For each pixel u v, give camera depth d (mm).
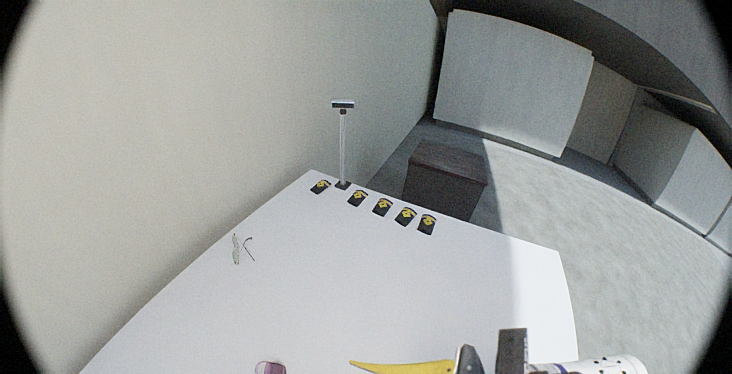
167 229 441
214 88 492
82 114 151
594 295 929
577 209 1993
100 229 228
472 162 1487
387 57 1713
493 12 3888
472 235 703
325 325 421
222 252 555
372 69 1508
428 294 507
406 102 2900
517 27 2859
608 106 3866
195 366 249
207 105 491
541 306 424
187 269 467
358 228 716
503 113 3983
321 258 596
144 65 266
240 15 455
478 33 3345
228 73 518
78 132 150
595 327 699
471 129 4682
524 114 3735
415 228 730
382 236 691
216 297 423
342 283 530
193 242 544
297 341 376
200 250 576
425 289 521
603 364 60
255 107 676
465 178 1296
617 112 3701
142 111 304
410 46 2294
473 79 3941
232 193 684
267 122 758
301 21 701
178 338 288
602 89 3771
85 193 186
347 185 914
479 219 1840
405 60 2263
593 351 556
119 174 277
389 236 692
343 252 623
